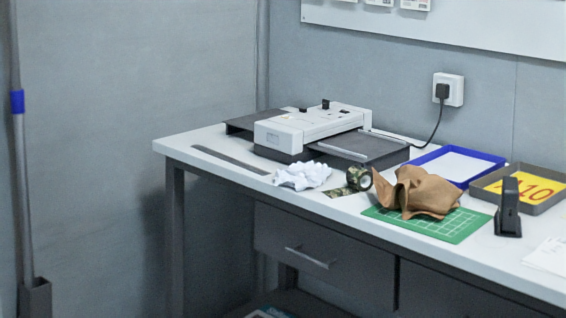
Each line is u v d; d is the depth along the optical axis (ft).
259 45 8.159
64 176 6.415
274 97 8.151
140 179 7.060
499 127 6.299
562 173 5.708
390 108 7.075
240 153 6.209
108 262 6.858
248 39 8.030
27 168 6.137
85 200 6.603
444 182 5.014
